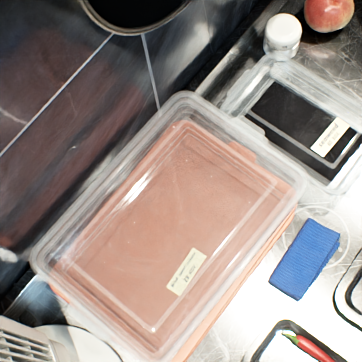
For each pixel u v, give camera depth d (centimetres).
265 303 92.2
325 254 92.9
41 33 59.5
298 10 109.6
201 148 94.5
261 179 92.1
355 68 104.9
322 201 97.1
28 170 73.4
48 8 58.1
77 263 89.5
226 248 88.7
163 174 93.3
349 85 103.8
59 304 94.2
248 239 89.1
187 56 92.8
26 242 85.0
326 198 97.3
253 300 92.5
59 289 88.1
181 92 98.7
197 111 104.0
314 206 96.9
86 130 79.8
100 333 92.3
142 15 50.0
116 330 85.6
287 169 99.4
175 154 94.4
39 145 72.0
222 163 93.5
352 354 89.0
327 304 91.6
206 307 86.2
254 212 90.3
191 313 86.0
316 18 102.5
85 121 78.0
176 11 51.4
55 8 59.0
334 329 90.3
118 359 89.2
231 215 90.4
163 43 83.2
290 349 89.6
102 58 72.1
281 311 91.7
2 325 58.4
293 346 89.7
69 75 68.3
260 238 88.9
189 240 89.5
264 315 91.6
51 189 81.6
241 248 88.7
